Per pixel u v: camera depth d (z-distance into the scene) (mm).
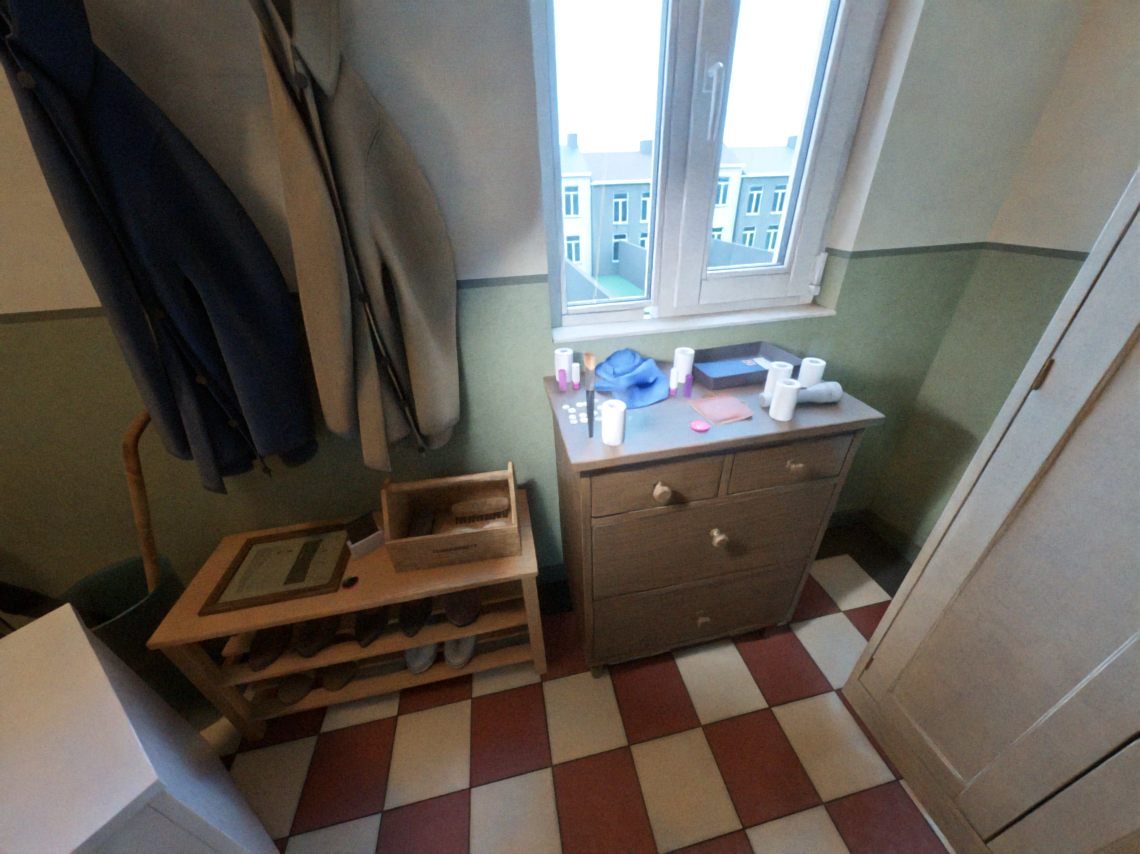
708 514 886
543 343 1025
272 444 833
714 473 828
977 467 716
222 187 684
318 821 924
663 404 891
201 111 697
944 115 951
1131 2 843
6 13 524
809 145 1005
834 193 1079
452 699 1136
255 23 659
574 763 1001
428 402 858
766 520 937
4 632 1115
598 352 1068
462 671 1114
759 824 898
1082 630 612
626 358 1029
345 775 995
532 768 995
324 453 1051
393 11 684
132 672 830
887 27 909
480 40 724
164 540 1081
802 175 1038
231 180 749
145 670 950
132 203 627
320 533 1069
